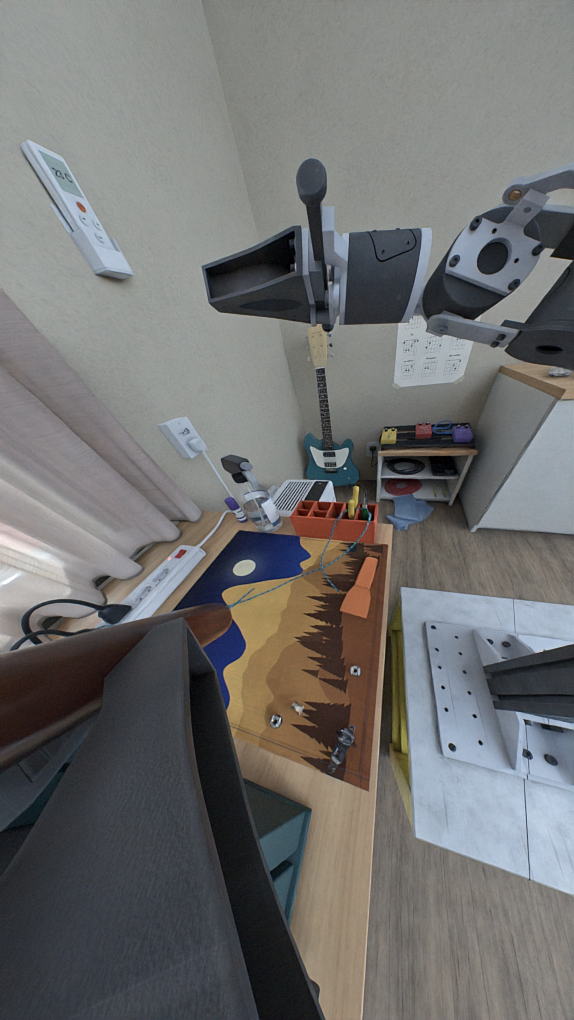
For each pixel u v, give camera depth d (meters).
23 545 0.355
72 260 0.394
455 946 0.390
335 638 0.338
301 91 0.625
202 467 0.709
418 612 0.454
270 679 0.307
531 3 0.495
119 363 0.474
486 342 0.187
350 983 0.156
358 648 0.324
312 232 0.121
